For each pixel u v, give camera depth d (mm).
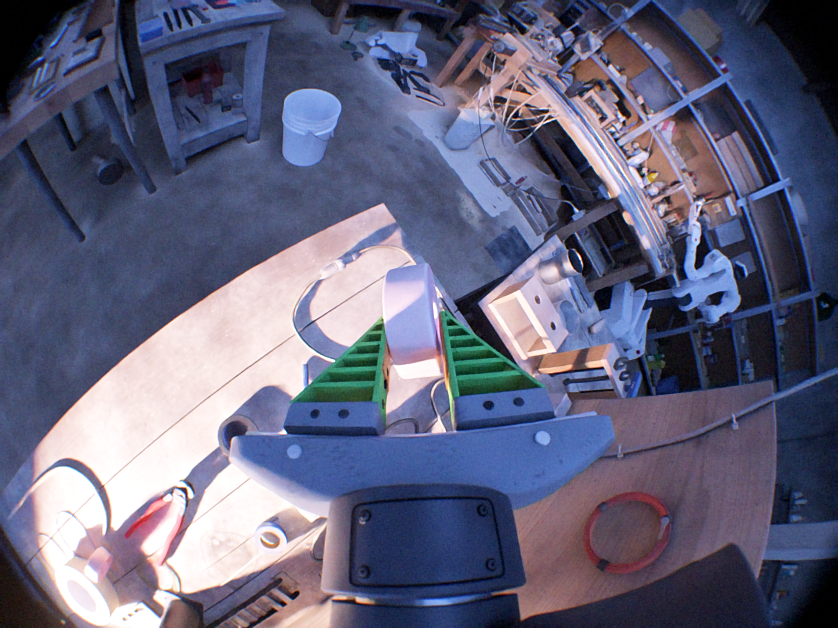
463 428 106
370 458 89
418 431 499
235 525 323
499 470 83
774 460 121
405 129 1836
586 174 2680
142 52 345
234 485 343
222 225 1149
